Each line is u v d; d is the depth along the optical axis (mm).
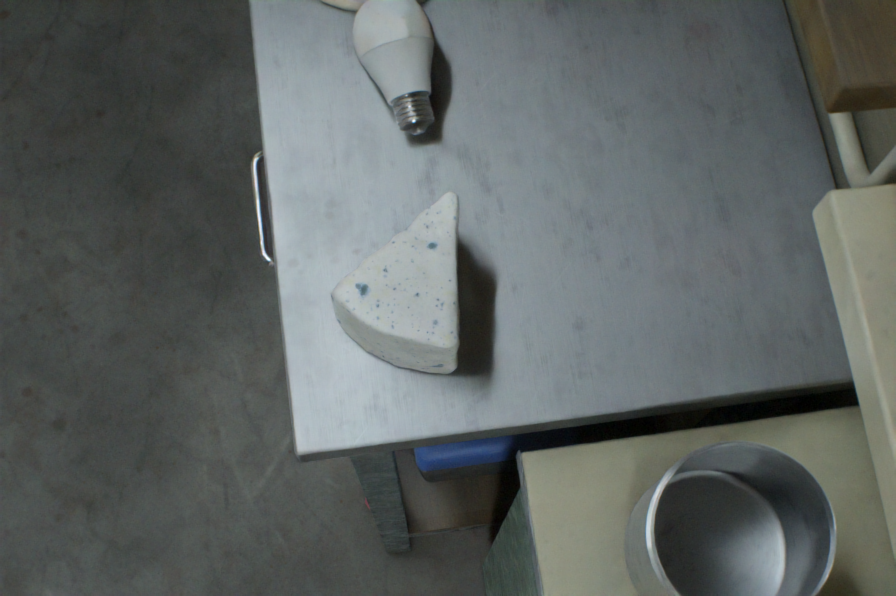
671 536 725
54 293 1634
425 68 745
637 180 762
